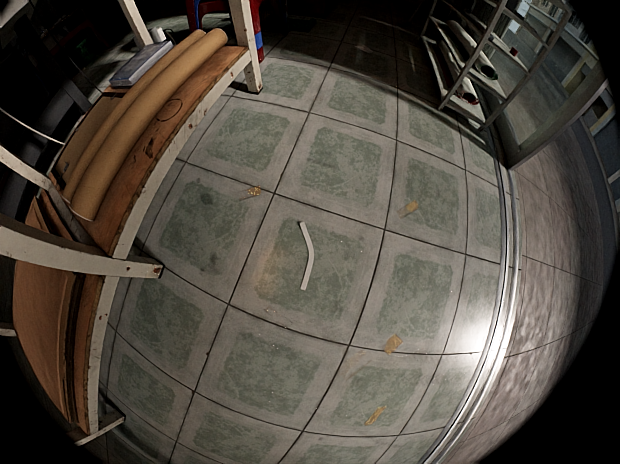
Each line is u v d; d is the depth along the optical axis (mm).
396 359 315
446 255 413
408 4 1442
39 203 272
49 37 671
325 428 236
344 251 440
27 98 302
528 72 254
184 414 241
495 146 555
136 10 397
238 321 378
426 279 394
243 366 328
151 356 317
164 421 212
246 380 311
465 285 370
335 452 183
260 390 299
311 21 855
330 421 247
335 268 425
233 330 368
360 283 407
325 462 162
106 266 242
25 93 276
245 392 295
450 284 379
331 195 498
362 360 325
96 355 179
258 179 522
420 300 374
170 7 1614
